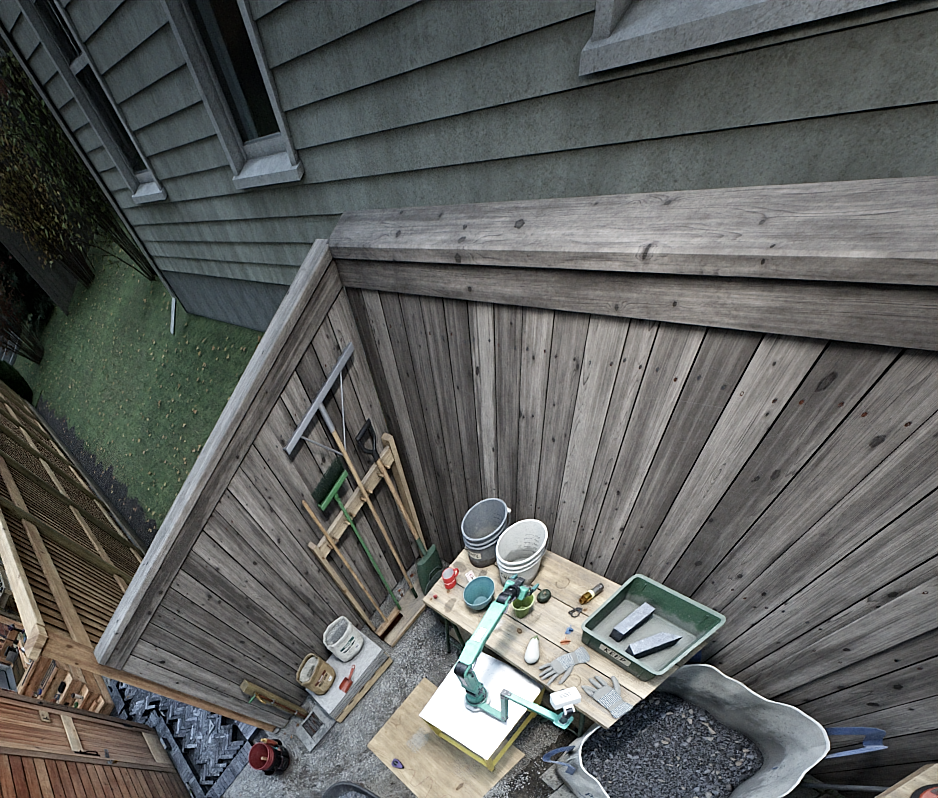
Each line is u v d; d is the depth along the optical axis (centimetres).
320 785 320.3
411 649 289.8
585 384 107.4
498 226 95.5
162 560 172.7
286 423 166.6
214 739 405.3
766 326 72.9
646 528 129.9
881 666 108.2
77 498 519.5
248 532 191.5
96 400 761.5
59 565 268.2
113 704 550.6
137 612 183.7
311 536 217.2
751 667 143.9
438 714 202.7
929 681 101.9
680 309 79.9
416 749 276.5
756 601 120.9
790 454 86.2
